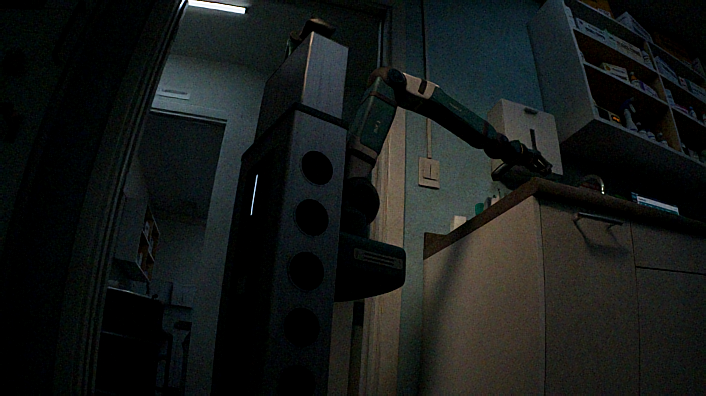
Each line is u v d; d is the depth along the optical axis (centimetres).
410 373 143.0
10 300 112.4
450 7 214.0
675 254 113.5
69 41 116.5
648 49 213.6
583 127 175.8
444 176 174.5
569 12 200.0
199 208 605.8
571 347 91.3
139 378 191.6
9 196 96.0
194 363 233.0
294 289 70.8
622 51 199.1
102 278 141.3
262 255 75.3
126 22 160.2
